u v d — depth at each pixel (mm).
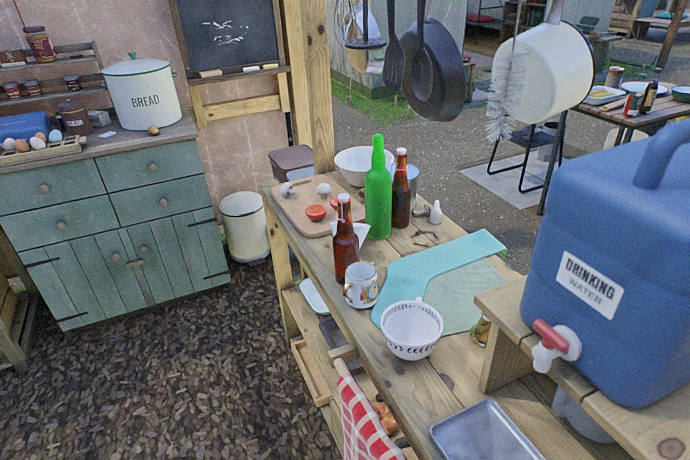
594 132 3951
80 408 1753
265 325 2095
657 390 465
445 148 3789
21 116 1807
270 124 2465
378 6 4489
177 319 2155
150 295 2111
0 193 1629
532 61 646
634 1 7109
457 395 780
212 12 1993
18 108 1941
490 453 688
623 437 466
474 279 1039
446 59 887
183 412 1715
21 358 1884
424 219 1279
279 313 2162
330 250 1168
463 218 2826
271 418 1680
